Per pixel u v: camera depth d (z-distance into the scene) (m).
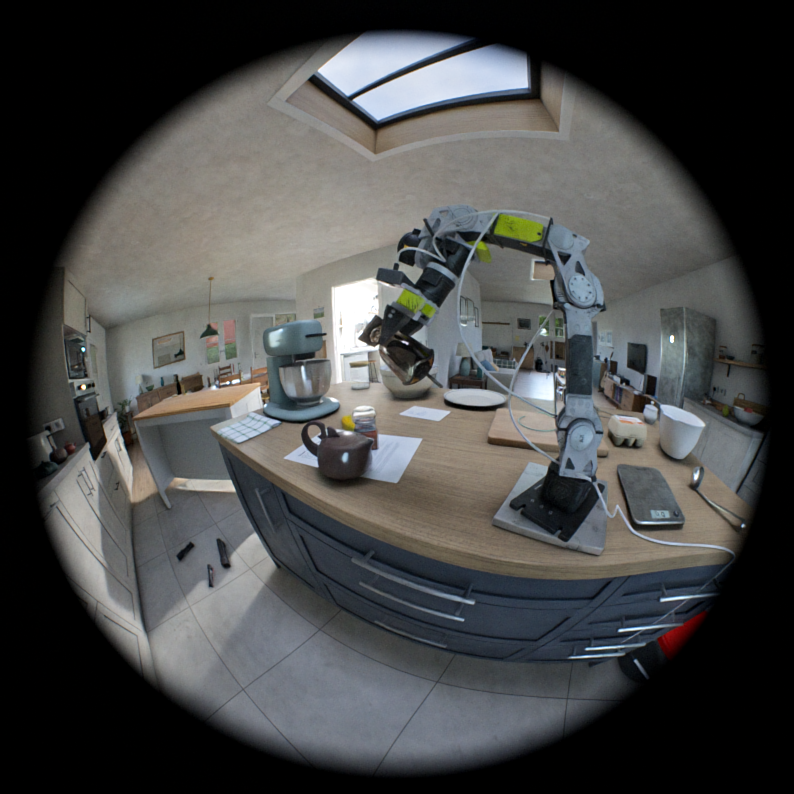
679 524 0.111
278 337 0.785
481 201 1.420
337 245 2.595
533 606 0.254
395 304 0.320
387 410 0.880
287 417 0.775
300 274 3.687
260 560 1.029
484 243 0.282
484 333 8.565
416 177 1.137
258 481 0.602
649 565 0.106
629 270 1.581
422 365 0.403
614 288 2.660
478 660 0.449
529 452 0.514
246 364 5.211
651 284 1.507
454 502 0.378
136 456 1.796
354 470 0.429
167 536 0.863
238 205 0.988
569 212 1.091
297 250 2.492
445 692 0.301
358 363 1.175
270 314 5.476
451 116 0.468
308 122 0.368
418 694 0.305
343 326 4.434
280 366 0.819
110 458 0.691
